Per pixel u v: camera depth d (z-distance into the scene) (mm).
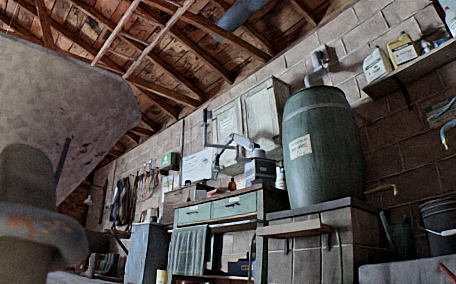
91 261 4263
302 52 2306
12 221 267
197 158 3517
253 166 1993
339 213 1207
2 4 4738
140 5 3349
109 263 4544
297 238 1413
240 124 2593
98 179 6711
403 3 1350
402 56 1252
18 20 4851
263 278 1612
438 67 1079
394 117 1372
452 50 941
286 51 2511
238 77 3307
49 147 779
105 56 4446
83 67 697
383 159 1400
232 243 2558
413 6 1271
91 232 5020
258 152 2068
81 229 296
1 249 309
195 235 2276
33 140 767
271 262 1531
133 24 3735
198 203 2478
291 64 2419
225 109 2877
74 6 4007
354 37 1772
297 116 1674
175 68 3892
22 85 707
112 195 5708
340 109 1486
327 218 1269
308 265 1281
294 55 2398
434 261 666
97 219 6053
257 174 1953
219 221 2235
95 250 4950
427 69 1132
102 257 4892
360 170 1321
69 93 727
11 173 377
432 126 1097
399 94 1356
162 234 3412
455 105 962
